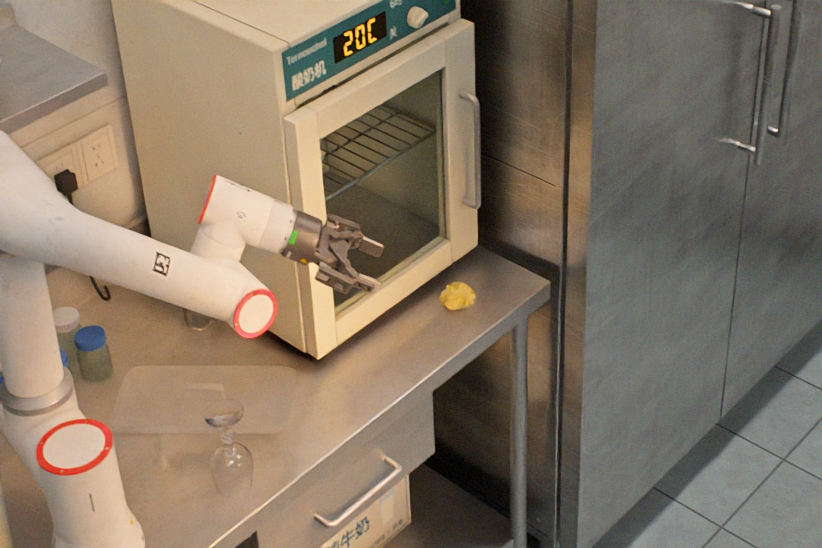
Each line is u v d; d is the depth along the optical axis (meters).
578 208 2.573
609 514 3.102
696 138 2.781
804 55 3.037
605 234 2.633
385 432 2.433
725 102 2.824
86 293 2.686
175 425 2.389
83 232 1.852
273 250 2.164
